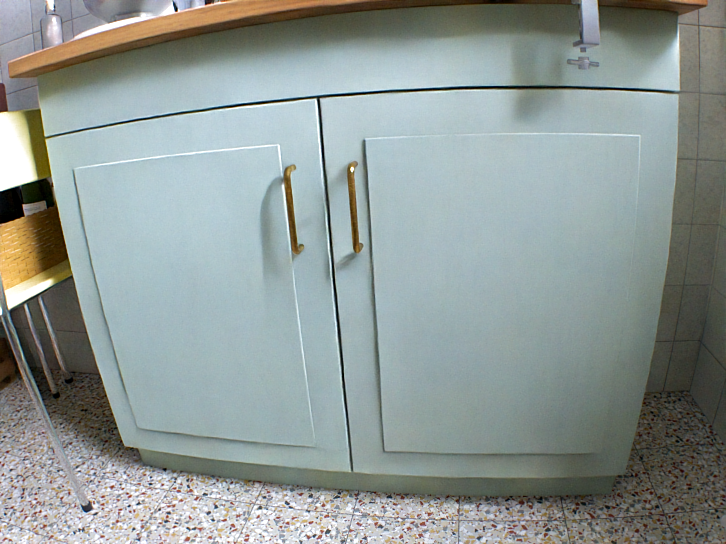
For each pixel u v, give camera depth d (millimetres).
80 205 778
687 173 943
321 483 948
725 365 927
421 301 727
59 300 1372
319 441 859
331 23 616
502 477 819
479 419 781
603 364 709
